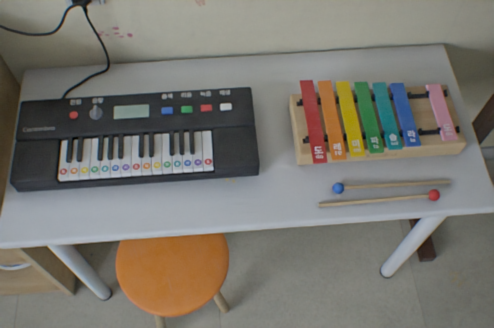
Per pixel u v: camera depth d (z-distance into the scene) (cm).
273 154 105.8
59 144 101.3
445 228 164.2
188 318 150.3
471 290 154.6
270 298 153.2
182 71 116.1
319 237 162.5
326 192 101.7
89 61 117.0
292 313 151.1
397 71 116.3
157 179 100.7
